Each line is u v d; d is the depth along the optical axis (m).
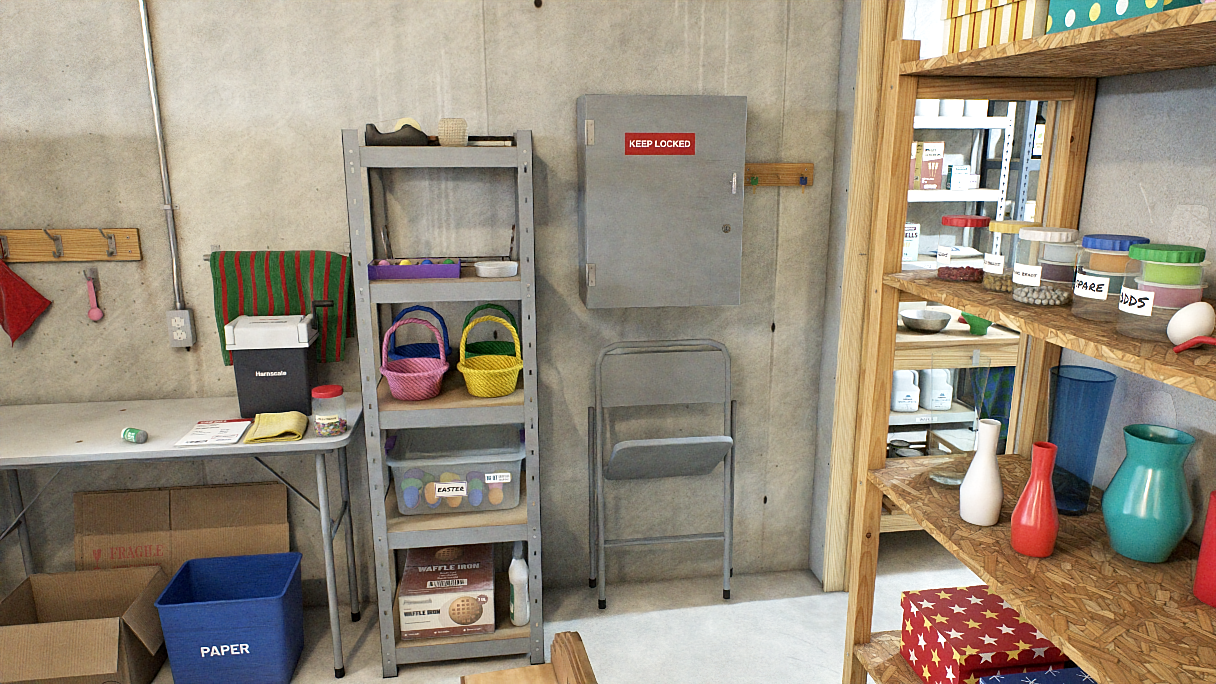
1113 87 1.430
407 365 2.362
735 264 2.413
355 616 2.622
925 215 4.367
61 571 2.566
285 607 2.263
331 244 2.454
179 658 2.220
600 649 2.486
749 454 2.823
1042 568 1.209
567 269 2.577
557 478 2.739
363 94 2.369
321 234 2.443
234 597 2.448
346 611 2.686
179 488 2.550
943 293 1.288
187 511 2.544
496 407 2.212
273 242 2.428
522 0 2.372
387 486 2.658
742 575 2.916
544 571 2.813
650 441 2.438
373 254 2.425
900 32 2.392
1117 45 0.988
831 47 2.536
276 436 2.129
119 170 2.321
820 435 2.802
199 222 2.385
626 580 2.868
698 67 2.490
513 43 2.396
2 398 2.419
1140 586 1.160
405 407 2.200
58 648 2.119
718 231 2.382
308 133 2.371
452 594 2.364
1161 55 1.096
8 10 2.189
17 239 2.307
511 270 2.202
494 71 2.407
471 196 2.481
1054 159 1.524
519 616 2.435
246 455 2.135
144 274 2.396
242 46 2.293
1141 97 1.369
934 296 1.314
